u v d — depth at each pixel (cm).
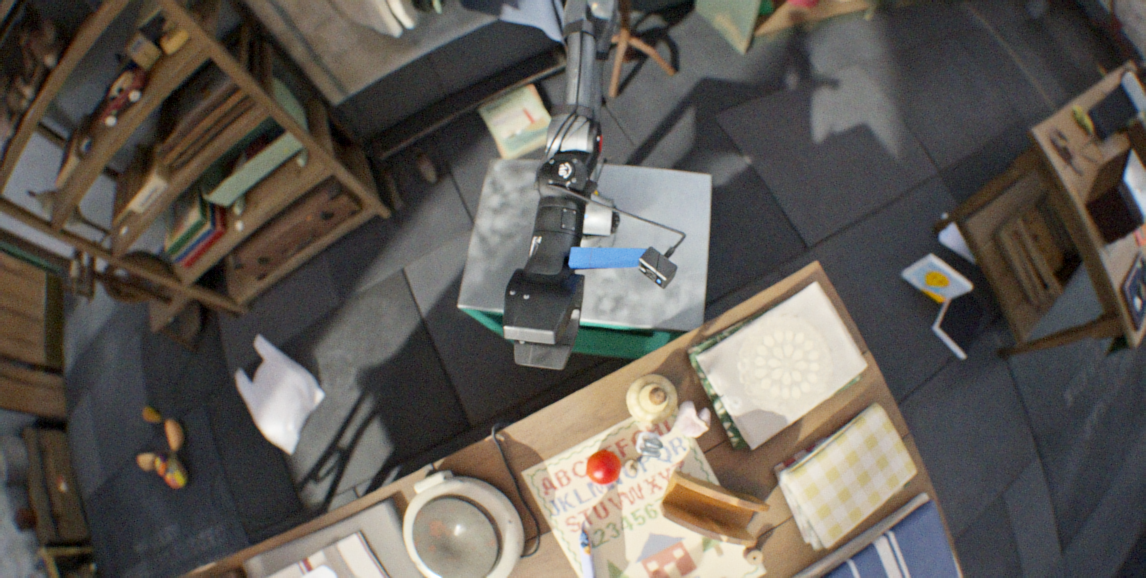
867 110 171.6
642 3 178.9
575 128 60.1
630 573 70.3
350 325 162.1
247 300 159.0
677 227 90.8
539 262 56.5
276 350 161.4
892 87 174.4
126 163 98.9
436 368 156.9
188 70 66.3
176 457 152.7
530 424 76.6
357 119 164.0
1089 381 138.1
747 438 70.9
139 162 91.2
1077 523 123.5
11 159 34.1
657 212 91.7
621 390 77.0
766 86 175.4
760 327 74.8
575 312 59.7
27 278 142.1
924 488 69.7
